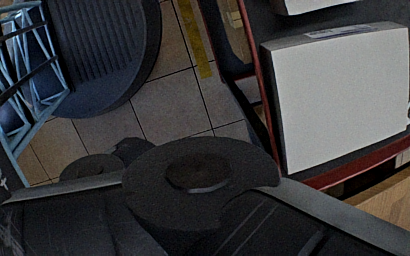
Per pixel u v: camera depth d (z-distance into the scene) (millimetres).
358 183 1182
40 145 1250
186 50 1143
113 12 765
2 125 562
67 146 1270
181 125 1290
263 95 361
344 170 463
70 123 1221
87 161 102
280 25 352
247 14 342
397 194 516
